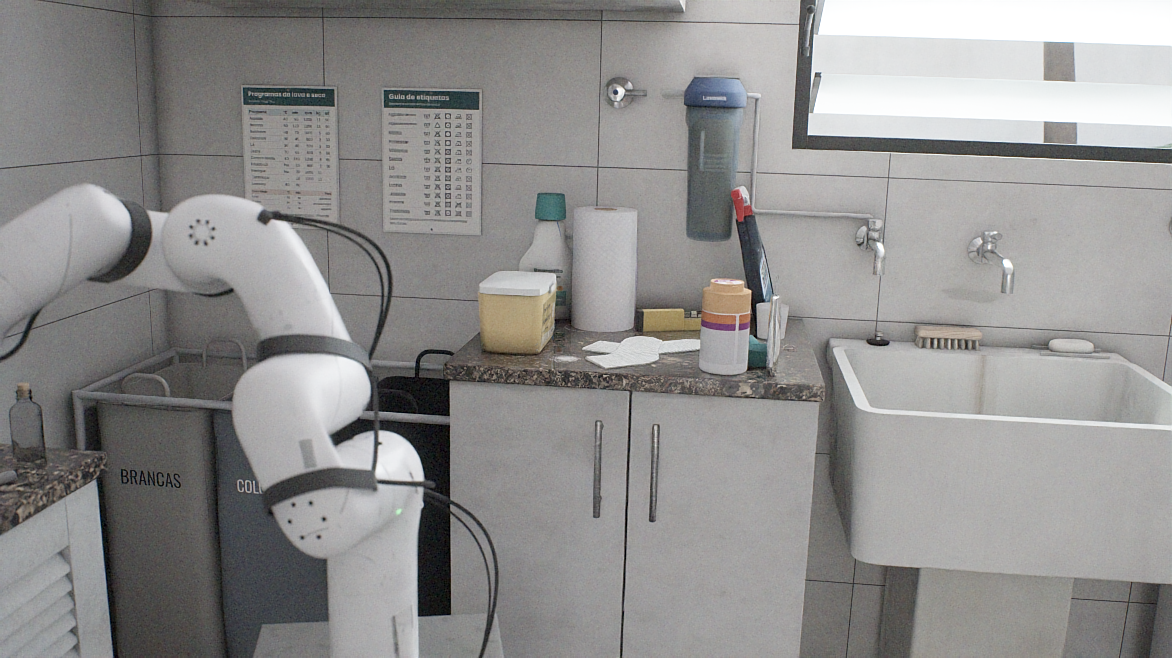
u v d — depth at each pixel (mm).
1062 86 2029
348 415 1038
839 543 2268
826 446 2227
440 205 2222
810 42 2108
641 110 2131
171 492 2023
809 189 2120
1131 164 2028
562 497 1757
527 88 2152
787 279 2164
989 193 2076
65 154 1952
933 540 1681
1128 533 1636
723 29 2077
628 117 2138
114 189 2121
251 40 2206
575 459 1739
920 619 1891
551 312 1875
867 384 2086
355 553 1063
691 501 1728
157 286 1106
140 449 2014
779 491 1705
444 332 2285
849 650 2317
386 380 2250
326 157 2232
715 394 1670
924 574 1872
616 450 1727
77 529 1329
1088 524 1640
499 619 1820
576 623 1802
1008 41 7246
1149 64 7152
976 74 7320
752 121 2107
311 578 2019
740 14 2067
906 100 2147
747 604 1754
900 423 1639
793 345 1890
